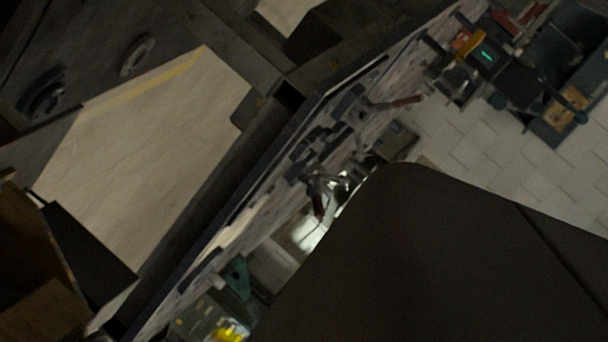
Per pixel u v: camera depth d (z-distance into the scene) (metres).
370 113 2.782
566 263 0.115
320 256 0.116
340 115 2.789
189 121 6.286
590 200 9.905
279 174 2.859
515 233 0.115
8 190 2.338
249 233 3.411
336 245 0.111
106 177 5.687
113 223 6.601
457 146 10.196
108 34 3.464
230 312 10.811
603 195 9.851
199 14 2.717
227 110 6.907
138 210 6.911
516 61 8.709
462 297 0.093
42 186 4.898
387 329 0.088
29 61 3.103
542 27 9.587
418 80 4.326
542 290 0.104
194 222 2.905
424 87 4.580
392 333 0.087
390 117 4.512
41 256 2.358
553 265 0.112
